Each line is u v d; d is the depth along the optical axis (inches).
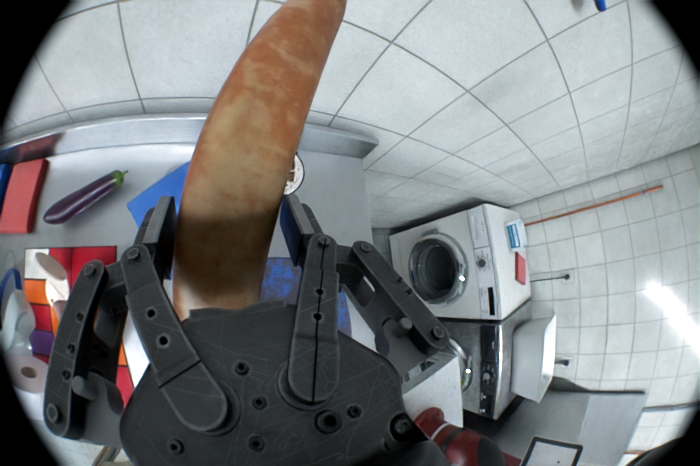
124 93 6.59
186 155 12.84
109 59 3.75
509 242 40.81
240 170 3.47
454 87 13.11
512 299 38.73
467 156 24.63
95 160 8.04
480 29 7.63
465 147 22.40
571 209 37.95
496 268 36.69
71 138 5.34
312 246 3.42
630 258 24.09
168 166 11.97
